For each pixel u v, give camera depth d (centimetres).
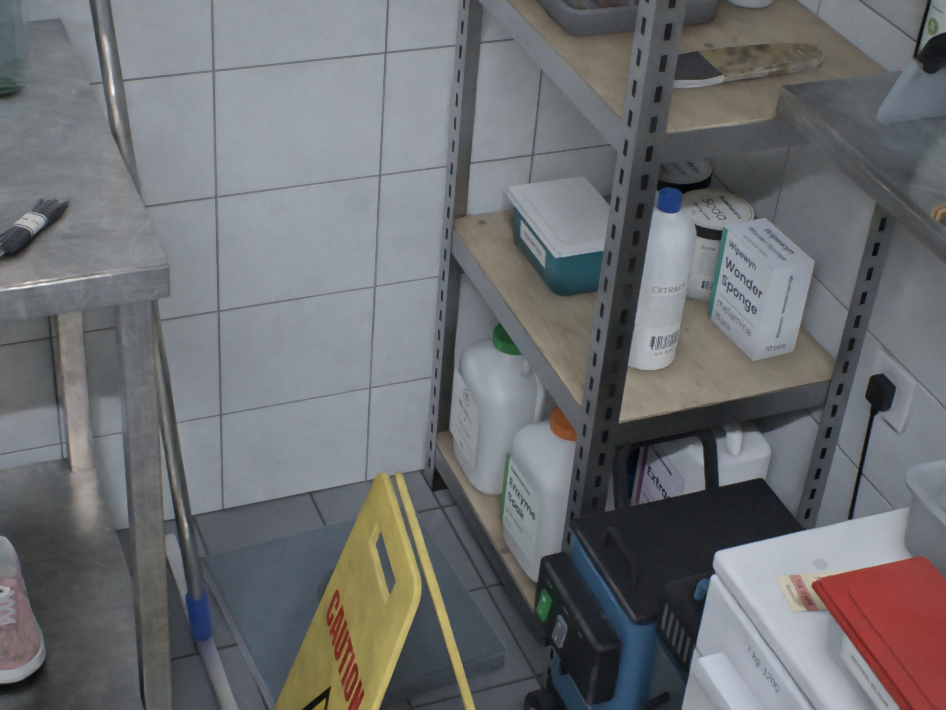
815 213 226.2
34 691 209.3
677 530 214.2
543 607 215.3
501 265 239.6
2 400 240.7
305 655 202.2
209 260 240.3
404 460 278.7
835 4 213.7
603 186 260.6
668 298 213.7
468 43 233.0
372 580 183.8
